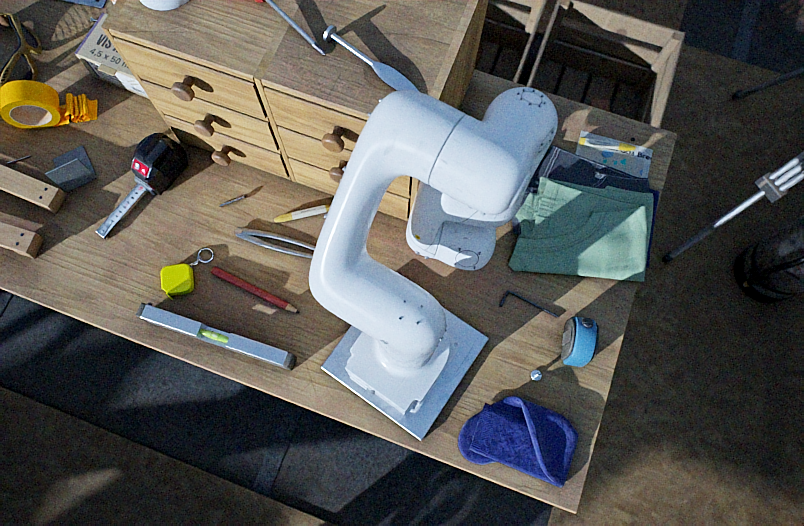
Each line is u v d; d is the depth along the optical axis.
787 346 1.809
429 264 1.005
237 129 0.923
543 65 2.095
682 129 2.024
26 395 1.777
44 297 0.989
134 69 0.859
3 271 1.002
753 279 1.738
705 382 1.779
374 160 0.621
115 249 1.013
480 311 0.982
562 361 0.958
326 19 0.790
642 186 1.021
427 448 0.920
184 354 0.962
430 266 1.004
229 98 0.835
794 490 1.692
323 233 0.678
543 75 2.084
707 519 1.670
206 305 0.985
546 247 0.994
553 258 0.991
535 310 0.983
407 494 1.697
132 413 1.762
